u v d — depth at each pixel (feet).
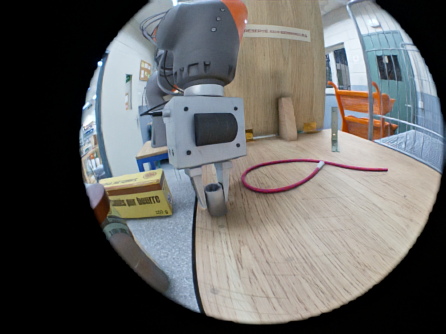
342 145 1.717
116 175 3.926
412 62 2.877
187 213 0.784
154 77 2.193
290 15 1.644
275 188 0.986
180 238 0.582
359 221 0.602
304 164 1.343
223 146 0.740
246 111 2.111
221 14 0.537
